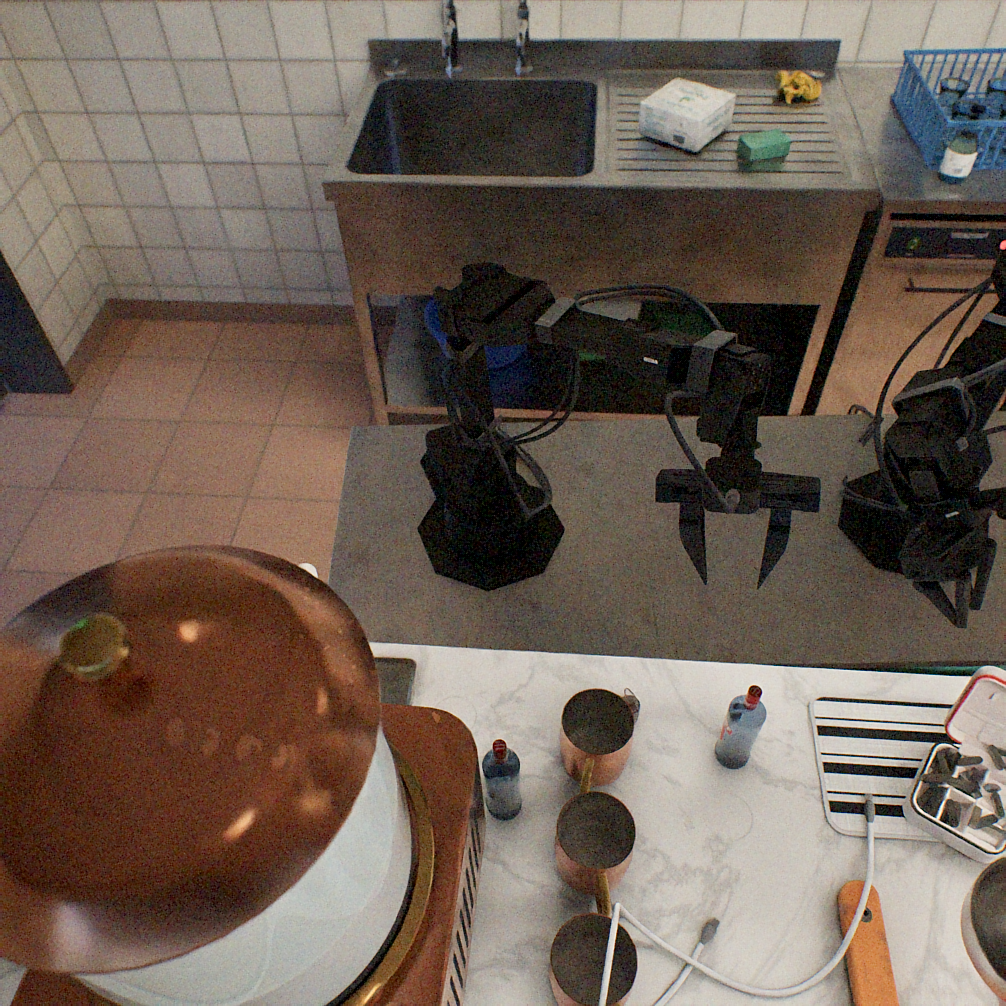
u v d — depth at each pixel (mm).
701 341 815
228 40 2340
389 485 1395
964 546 948
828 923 911
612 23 2225
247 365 2932
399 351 2643
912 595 1228
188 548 605
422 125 2361
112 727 474
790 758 1028
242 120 2508
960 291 2025
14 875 452
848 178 1899
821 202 1882
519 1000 874
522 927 918
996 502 861
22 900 450
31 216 2616
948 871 940
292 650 527
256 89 2435
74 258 2848
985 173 1880
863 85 2161
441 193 1943
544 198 1931
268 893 470
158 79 2438
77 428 2761
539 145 2374
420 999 687
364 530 1337
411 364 2603
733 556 1282
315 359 2940
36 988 701
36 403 2843
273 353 2968
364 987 669
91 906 447
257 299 2997
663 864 955
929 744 1030
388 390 2532
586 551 1297
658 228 1970
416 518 1349
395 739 829
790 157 1964
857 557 1274
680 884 941
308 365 2921
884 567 1256
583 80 2237
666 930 911
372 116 2213
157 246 2866
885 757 1022
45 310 2706
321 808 491
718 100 1975
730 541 1300
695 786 1010
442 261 2087
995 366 883
